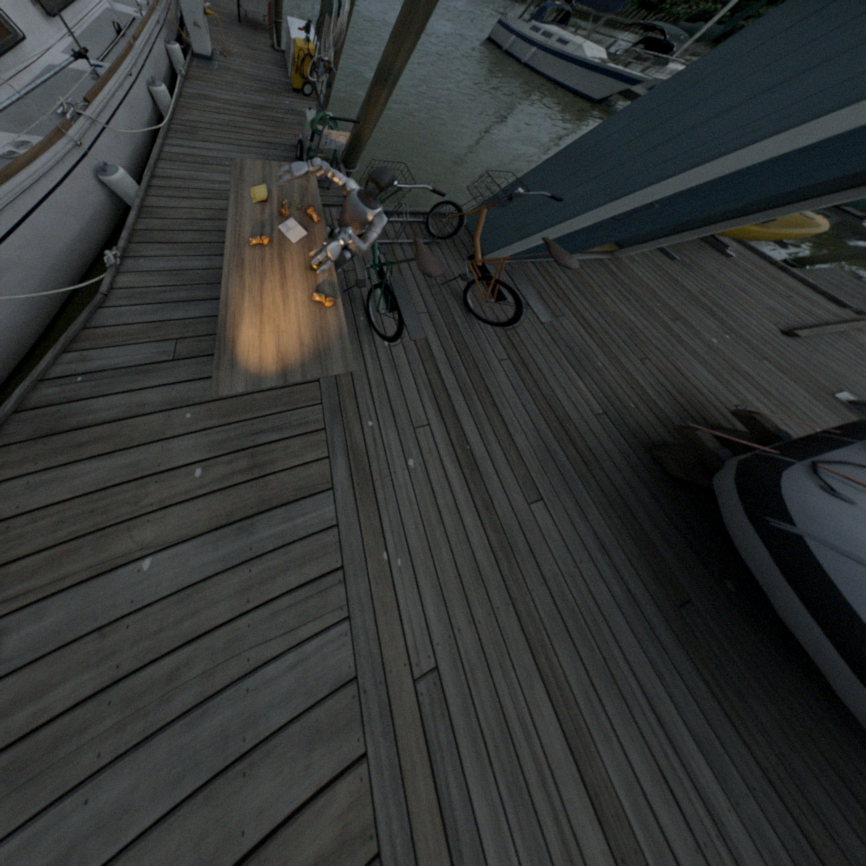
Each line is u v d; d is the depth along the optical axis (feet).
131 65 7.595
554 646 3.922
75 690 2.912
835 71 3.822
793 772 3.981
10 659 2.933
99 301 4.903
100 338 4.659
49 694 2.880
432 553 4.095
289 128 10.503
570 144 6.372
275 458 4.255
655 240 9.490
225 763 2.893
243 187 4.157
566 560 4.490
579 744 3.551
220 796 2.818
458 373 5.929
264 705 3.090
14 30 5.928
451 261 8.118
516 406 5.812
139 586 3.300
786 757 4.032
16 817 2.617
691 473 5.486
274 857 2.756
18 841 2.579
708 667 4.274
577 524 4.820
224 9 16.849
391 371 5.574
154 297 5.289
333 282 3.492
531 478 5.050
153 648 3.111
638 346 7.829
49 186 4.953
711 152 4.576
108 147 6.548
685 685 4.114
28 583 3.170
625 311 8.635
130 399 4.262
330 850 2.832
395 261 4.934
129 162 7.685
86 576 3.263
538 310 5.353
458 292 7.411
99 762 2.773
